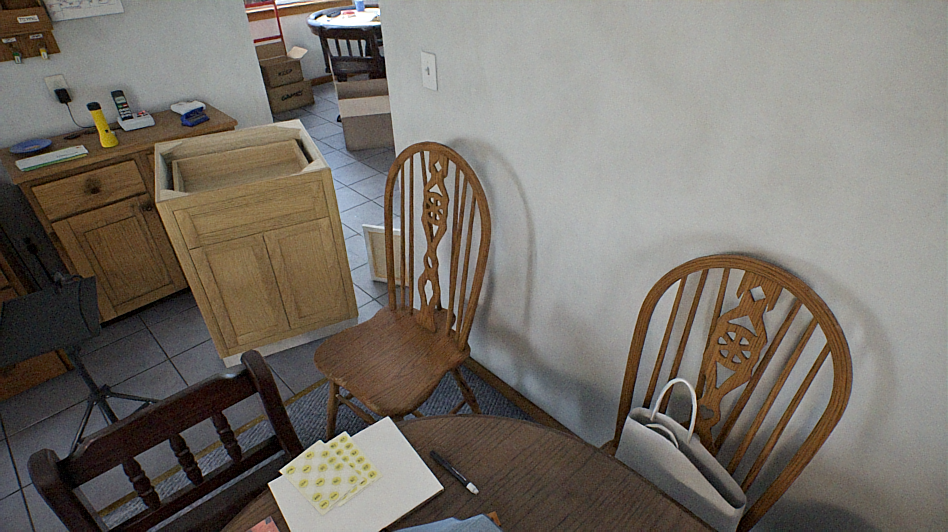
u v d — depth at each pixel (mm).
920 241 959
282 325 2353
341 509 1051
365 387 1724
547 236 1665
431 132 1871
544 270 1744
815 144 1016
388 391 1712
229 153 2389
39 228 2552
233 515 1345
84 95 2460
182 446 1249
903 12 847
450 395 2267
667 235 1343
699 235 1278
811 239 1095
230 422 2168
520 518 1043
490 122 1635
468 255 1711
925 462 1118
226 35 2770
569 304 1725
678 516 1043
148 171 2424
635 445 1272
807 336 1082
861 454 1214
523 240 1757
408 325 1964
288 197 2060
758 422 1207
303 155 2341
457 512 1055
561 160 1492
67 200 2237
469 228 1664
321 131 4751
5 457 2047
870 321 1079
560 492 1087
